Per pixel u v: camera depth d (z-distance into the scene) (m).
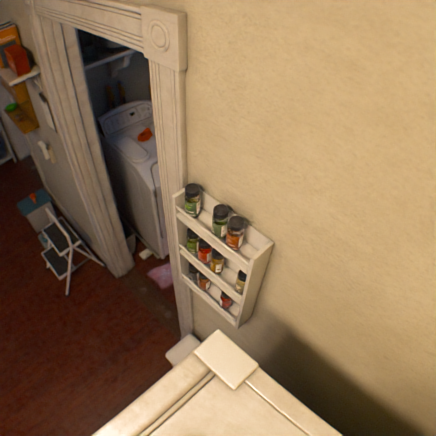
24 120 2.041
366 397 0.923
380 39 0.384
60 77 1.342
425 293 0.560
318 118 0.539
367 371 0.842
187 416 0.574
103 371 2.153
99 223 2.131
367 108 0.462
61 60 1.284
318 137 0.562
